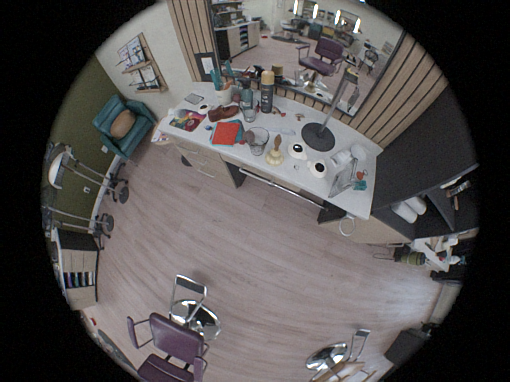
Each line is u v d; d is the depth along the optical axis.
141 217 1.316
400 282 1.088
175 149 1.534
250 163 0.611
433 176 0.207
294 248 1.269
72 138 0.495
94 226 1.236
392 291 1.067
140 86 0.754
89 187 1.061
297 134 0.641
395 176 0.426
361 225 0.735
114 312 0.870
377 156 0.617
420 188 0.265
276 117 0.668
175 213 1.339
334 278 1.182
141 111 1.130
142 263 1.178
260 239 1.290
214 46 0.406
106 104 0.780
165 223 1.309
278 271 1.215
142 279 1.123
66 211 0.610
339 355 0.820
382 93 0.323
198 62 0.526
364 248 1.251
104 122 0.895
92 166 1.032
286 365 0.856
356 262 1.215
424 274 1.048
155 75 0.656
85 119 0.598
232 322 1.061
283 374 0.791
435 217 0.369
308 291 1.156
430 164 0.223
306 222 1.330
